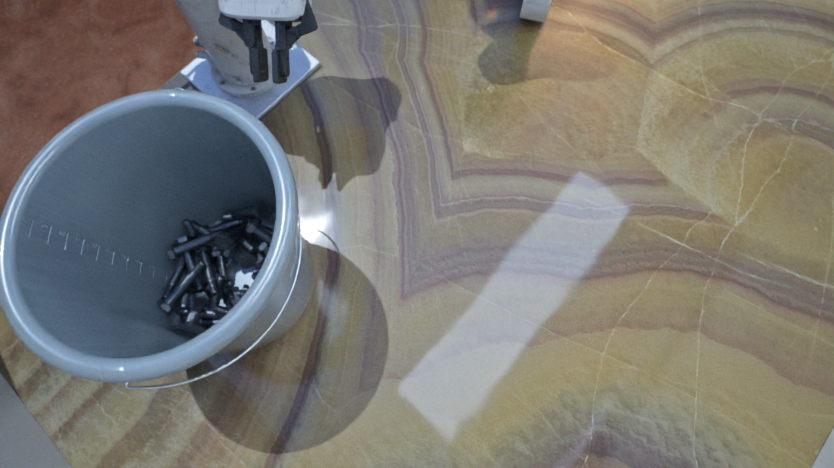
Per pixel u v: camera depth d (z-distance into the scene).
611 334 0.648
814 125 0.747
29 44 1.978
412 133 0.753
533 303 0.663
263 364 0.643
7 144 1.821
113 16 2.016
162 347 0.526
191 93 0.466
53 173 0.458
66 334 0.417
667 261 0.679
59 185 0.468
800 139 0.739
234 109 0.459
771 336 0.642
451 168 0.732
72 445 0.613
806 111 0.755
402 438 0.610
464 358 0.641
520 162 0.734
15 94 1.896
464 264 0.683
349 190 0.723
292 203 0.429
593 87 0.775
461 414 0.618
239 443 0.611
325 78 0.790
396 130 0.756
